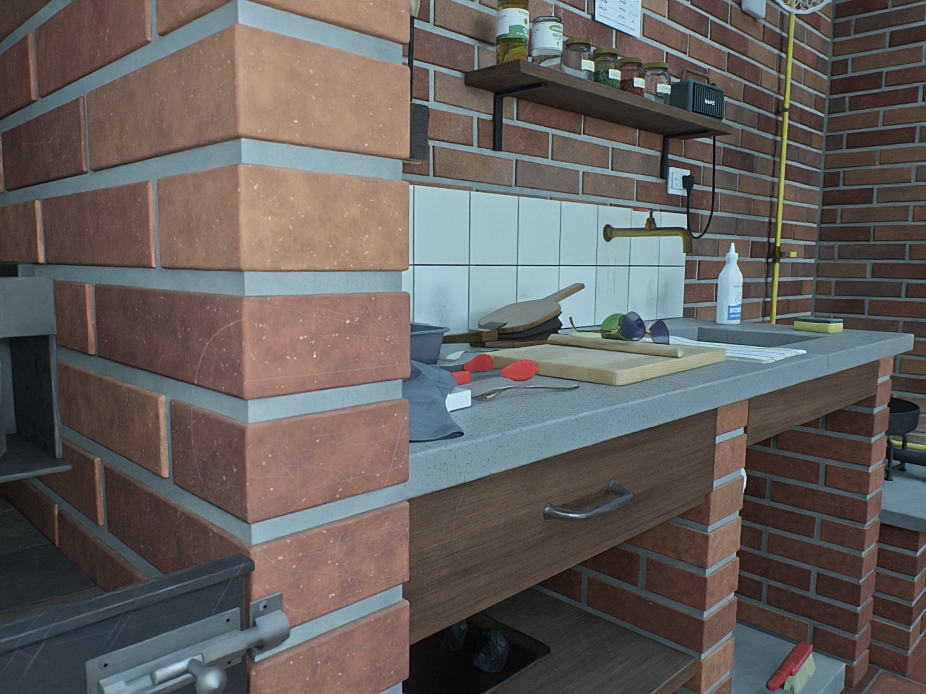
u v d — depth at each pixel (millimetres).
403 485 608
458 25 1433
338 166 421
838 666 1786
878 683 1836
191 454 442
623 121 1818
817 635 1847
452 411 788
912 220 2685
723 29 2203
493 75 1400
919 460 2083
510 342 1363
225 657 373
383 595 477
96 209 528
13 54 644
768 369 1136
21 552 644
